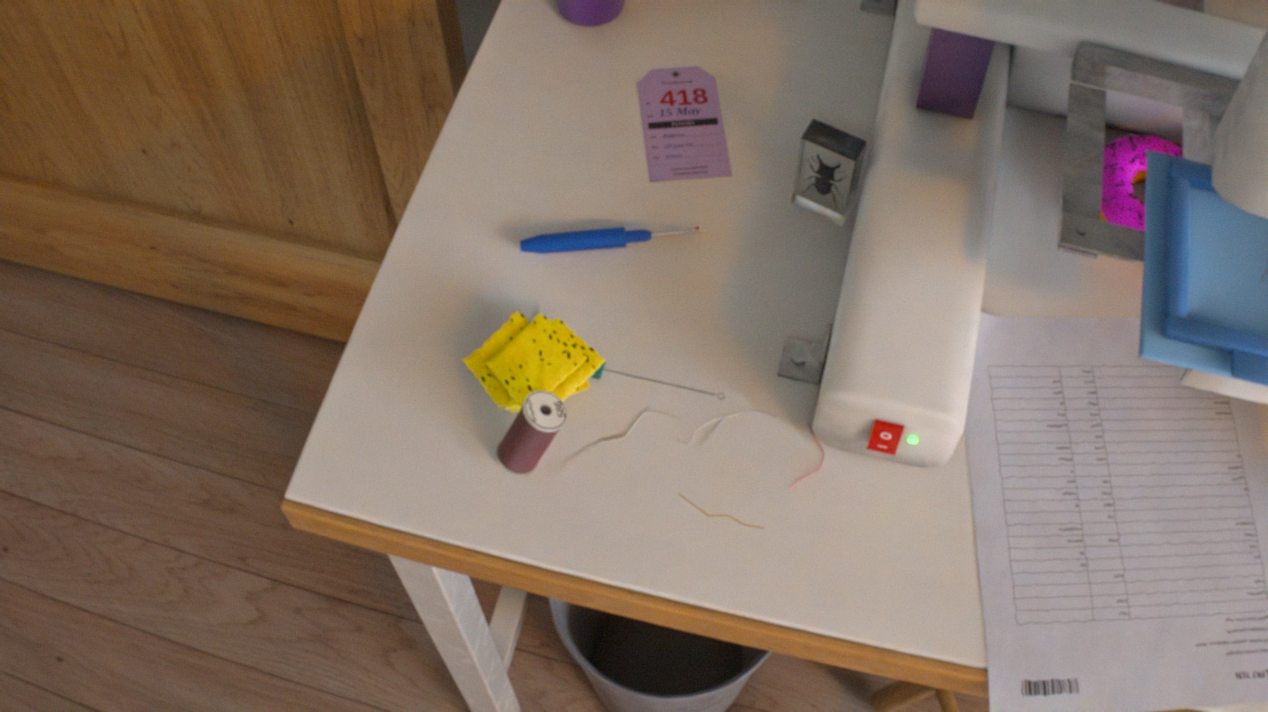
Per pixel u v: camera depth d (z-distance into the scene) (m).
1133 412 0.806
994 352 0.830
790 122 0.934
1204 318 0.659
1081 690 0.710
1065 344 0.833
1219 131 0.619
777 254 0.872
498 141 0.926
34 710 1.465
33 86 1.407
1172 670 0.714
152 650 1.513
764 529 0.768
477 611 1.132
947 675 0.722
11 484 1.632
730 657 1.509
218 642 1.521
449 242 0.879
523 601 1.377
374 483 0.785
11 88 1.423
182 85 1.332
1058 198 0.898
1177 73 0.728
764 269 0.866
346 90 1.270
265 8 1.187
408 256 0.874
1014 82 0.903
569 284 0.861
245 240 1.565
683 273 0.865
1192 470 0.783
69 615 1.534
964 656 0.724
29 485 1.632
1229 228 0.693
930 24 0.768
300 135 1.360
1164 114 0.884
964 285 0.771
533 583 0.763
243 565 1.576
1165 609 0.734
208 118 1.375
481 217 0.890
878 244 0.786
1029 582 0.746
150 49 1.289
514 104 0.945
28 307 1.783
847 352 0.748
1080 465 0.786
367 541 0.782
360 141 1.341
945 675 0.722
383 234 1.493
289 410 1.693
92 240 1.681
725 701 1.349
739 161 0.915
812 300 0.853
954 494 0.778
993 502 0.774
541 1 1.002
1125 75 0.733
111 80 1.357
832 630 0.734
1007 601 0.740
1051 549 0.757
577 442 0.799
